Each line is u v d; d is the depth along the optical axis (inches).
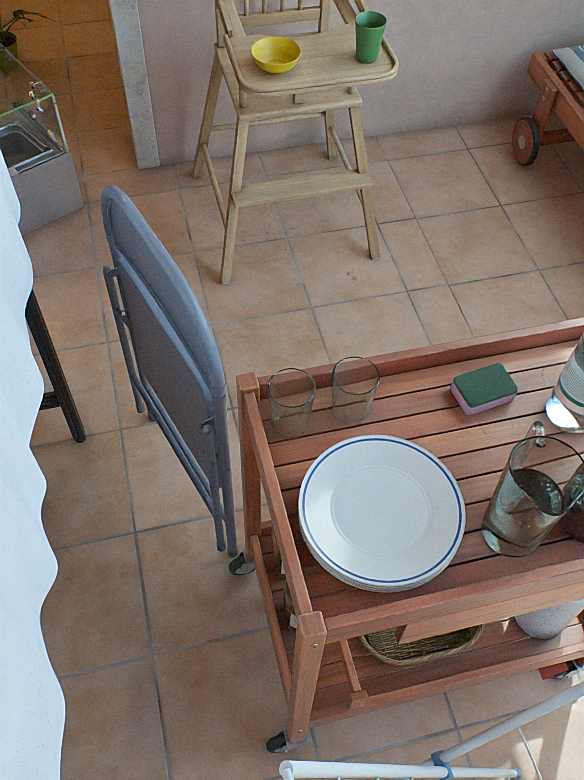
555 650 62.74
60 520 78.38
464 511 45.14
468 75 110.80
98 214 104.18
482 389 50.72
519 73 112.72
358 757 66.47
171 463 82.50
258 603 73.97
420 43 104.67
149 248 51.90
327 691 61.95
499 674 62.22
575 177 111.12
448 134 116.07
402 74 107.94
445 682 61.06
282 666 61.43
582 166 112.56
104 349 91.06
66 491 80.27
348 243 102.27
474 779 65.73
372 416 50.79
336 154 111.34
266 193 89.00
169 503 79.79
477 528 46.38
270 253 100.84
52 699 35.51
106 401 86.85
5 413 37.73
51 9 132.83
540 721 68.54
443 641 64.24
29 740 31.43
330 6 97.25
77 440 83.24
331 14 98.14
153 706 68.40
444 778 47.10
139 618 72.85
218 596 74.27
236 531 78.19
